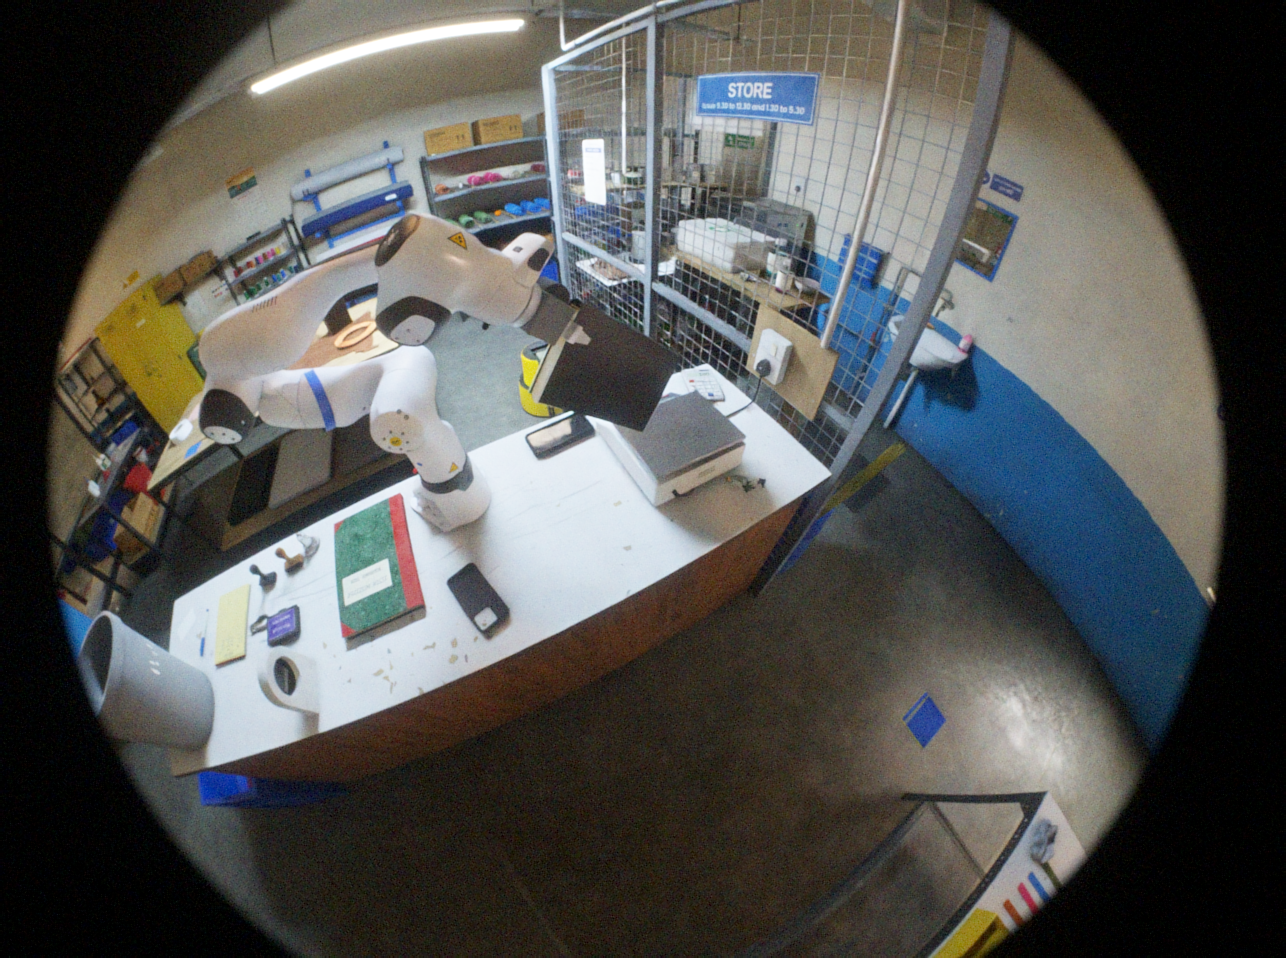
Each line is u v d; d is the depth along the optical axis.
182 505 1.862
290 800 0.771
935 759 1.056
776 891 0.813
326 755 0.650
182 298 1.722
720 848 0.958
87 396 1.192
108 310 1.073
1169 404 0.585
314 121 1.592
